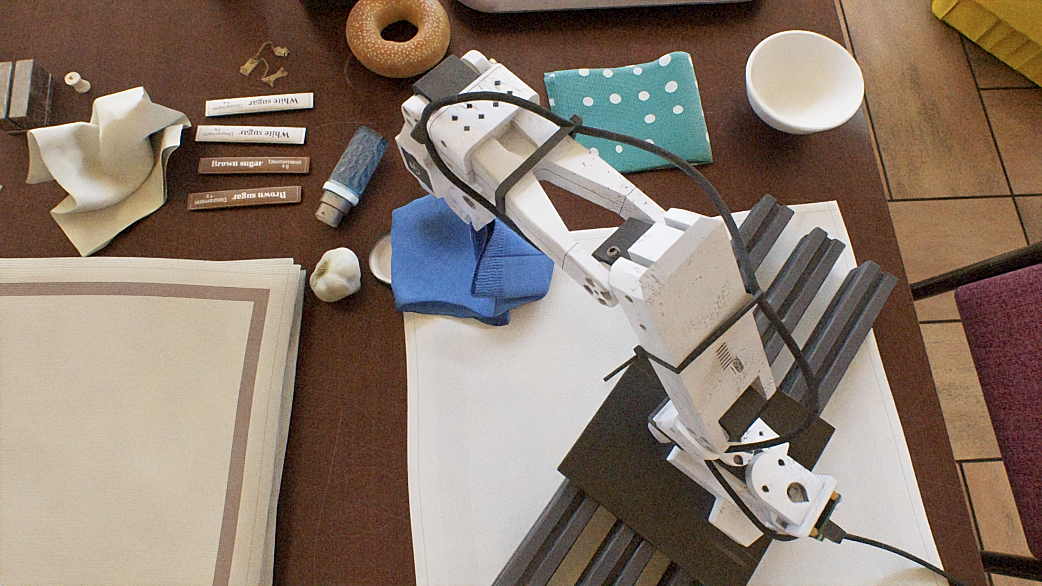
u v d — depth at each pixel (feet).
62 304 1.566
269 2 1.979
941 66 4.907
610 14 1.985
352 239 1.729
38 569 1.375
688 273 0.806
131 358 1.526
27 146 1.805
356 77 1.896
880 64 4.900
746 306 0.887
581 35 1.957
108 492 1.427
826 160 1.830
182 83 1.880
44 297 1.571
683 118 1.798
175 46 1.922
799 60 1.841
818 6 2.007
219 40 1.931
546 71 1.913
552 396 1.599
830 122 1.744
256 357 1.531
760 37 1.965
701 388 0.924
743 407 1.028
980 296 2.397
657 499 1.408
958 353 4.189
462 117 0.936
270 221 1.742
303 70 1.901
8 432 1.466
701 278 0.827
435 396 1.593
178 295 1.573
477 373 1.615
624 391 1.482
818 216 1.769
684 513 1.400
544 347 1.639
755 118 1.871
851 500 1.530
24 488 1.430
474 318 1.658
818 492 1.190
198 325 1.552
